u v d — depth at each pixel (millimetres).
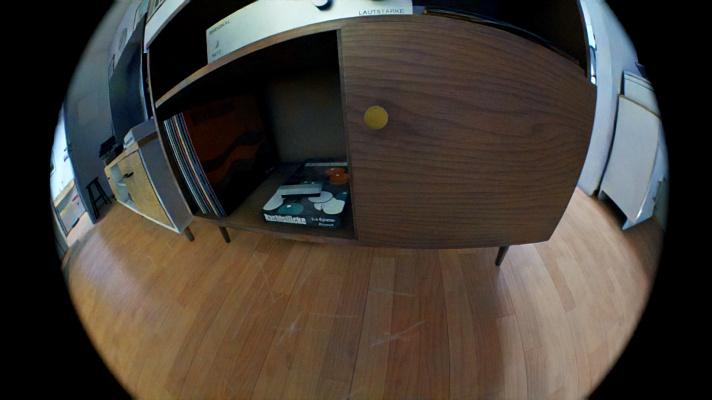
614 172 376
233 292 404
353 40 176
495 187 244
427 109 208
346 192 459
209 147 393
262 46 205
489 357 224
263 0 178
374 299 405
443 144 227
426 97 201
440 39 159
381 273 470
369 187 279
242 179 519
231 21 196
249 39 219
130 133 291
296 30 191
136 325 174
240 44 224
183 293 360
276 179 627
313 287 439
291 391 206
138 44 260
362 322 355
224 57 214
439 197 269
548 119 170
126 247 448
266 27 208
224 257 513
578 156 176
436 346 283
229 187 464
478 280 404
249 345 283
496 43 142
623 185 293
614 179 378
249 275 462
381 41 173
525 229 274
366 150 249
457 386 191
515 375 158
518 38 141
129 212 748
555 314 232
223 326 310
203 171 377
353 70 197
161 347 174
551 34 153
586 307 179
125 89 402
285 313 371
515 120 187
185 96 344
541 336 206
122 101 449
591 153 544
